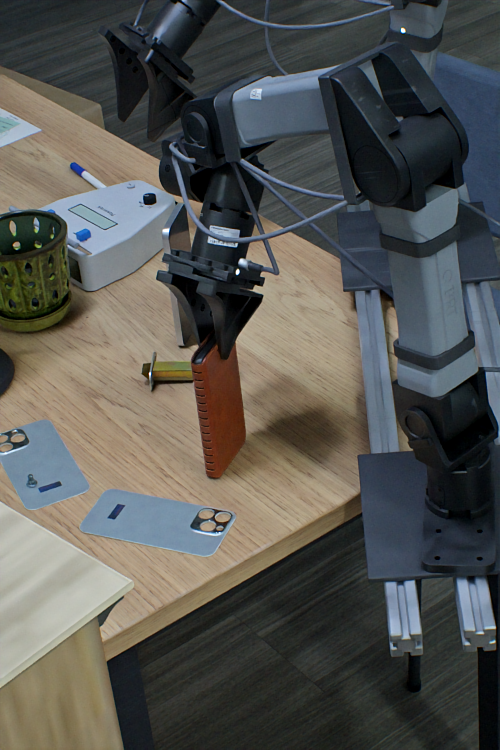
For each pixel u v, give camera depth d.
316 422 1.768
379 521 1.558
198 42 4.710
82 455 1.756
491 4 4.748
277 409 1.796
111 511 1.665
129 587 1.036
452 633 2.542
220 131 1.515
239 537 1.614
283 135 1.468
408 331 1.462
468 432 1.537
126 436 1.779
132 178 2.314
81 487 1.706
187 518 1.645
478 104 2.388
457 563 1.482
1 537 1.085
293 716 2.424
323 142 4.072
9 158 2.409
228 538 1.614
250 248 2.110
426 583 2.646
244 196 1.574
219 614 2.629
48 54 4.739
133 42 1.889
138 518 1.652
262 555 1.601
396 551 1.519
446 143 1.371
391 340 1.893
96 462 1.743
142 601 1.547
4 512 1.108
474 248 1.983
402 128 1.362
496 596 1.966
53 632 1.001
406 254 1.405
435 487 1.529
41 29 4.915
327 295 1.992
